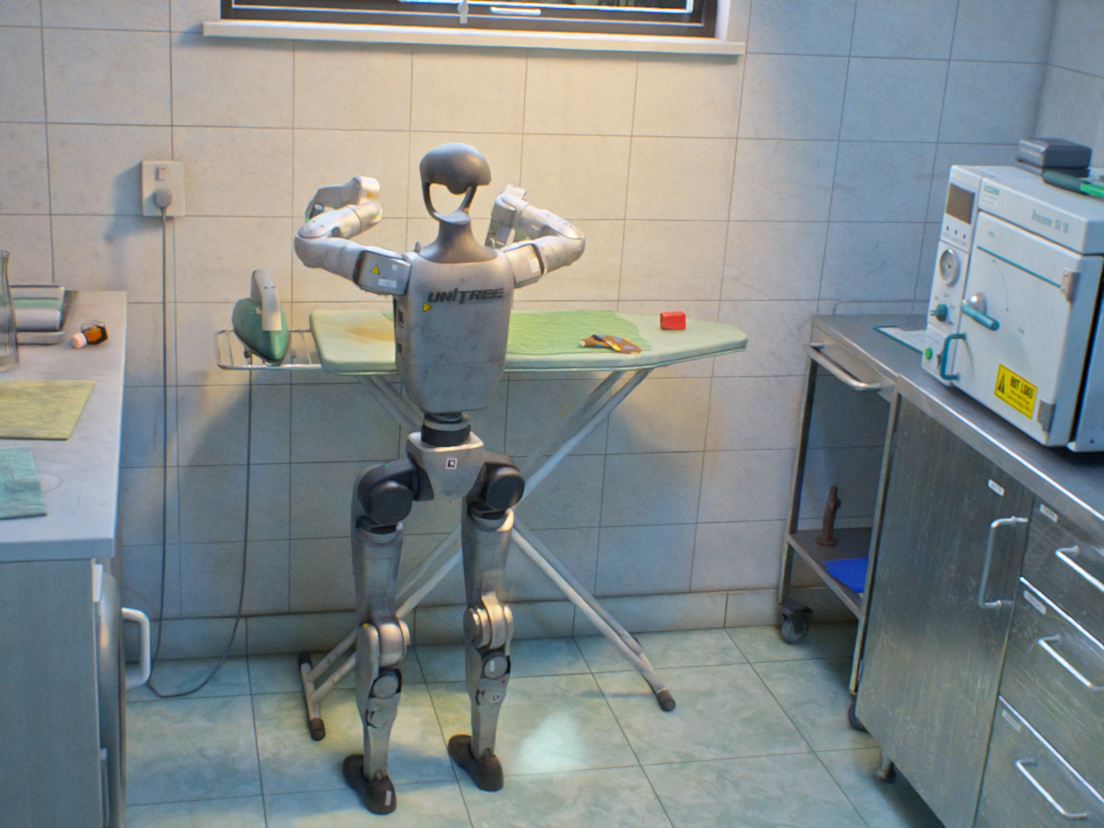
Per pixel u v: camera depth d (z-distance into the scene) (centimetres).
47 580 207.8
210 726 331.4
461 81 328.0
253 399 341.5
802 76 345.2
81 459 233.3
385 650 293.8
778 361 368.2
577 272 348.8
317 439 348.1
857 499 386.5
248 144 322.3
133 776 311.9
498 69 329.0
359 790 309.8
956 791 284.6
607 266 350.0
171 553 349.4
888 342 338.7
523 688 354.8
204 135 319.6
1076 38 345.6
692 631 386.8
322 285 336.2
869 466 384.0
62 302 303.8
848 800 319.3
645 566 379.1
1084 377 255.2
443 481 285.9
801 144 350.7
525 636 377.0
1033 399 260.3
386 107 326.3
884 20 345.1
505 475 293.2
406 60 323.9
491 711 313.1
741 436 372.8
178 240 325.8
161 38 311.2
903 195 360.9
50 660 211.9
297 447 347.7
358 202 291.8
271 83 319.2
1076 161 279.6
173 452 341.4
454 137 331.8
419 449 284.7
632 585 380.1
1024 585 260.6
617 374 337.8
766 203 353.6
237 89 318.0
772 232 356.4
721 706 352.5
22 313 286.5
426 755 325.8
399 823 302.2
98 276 324.5
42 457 233.2
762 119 346.5
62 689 213.8
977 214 277.9
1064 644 249.3
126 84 312.7
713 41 335.9
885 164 357.1
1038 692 257.1
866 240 362.6
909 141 356.5
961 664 281.9
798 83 345.5
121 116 314.6
